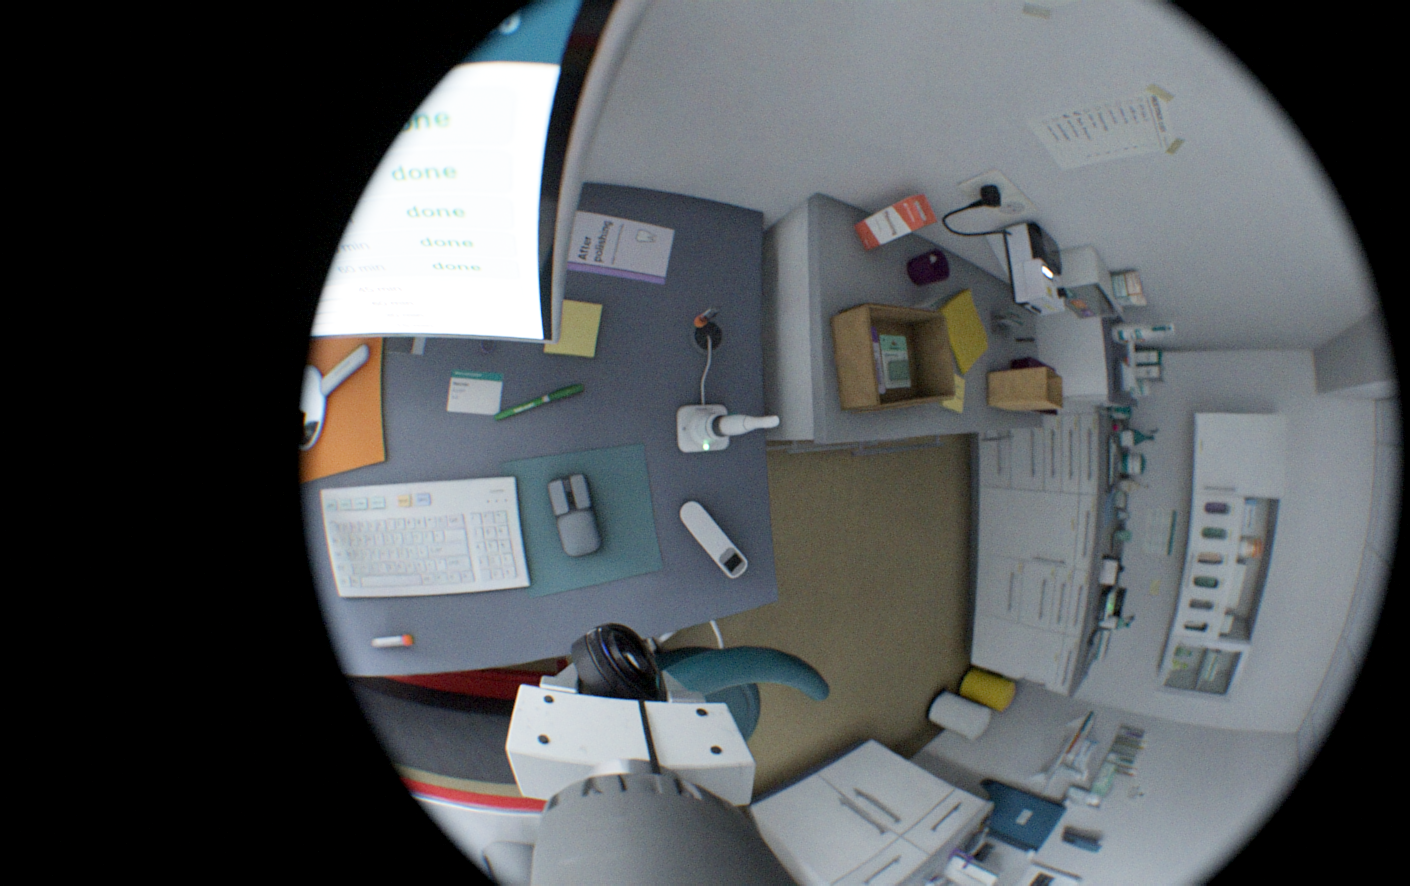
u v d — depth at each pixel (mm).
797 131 413
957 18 205
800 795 1407
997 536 2302
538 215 90
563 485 425
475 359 343
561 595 434
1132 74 209
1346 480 880
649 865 55
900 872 927
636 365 511
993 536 2324
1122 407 1714
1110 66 212
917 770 1555
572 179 79
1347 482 872
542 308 175
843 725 1813
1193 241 564
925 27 224
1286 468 1265
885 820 1236
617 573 493
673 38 204
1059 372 1216
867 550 1886
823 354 603
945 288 822
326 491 149
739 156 454
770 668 634
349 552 176
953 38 236
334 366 154
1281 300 663
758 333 646
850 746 1845
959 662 2554
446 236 75
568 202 90
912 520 2106
